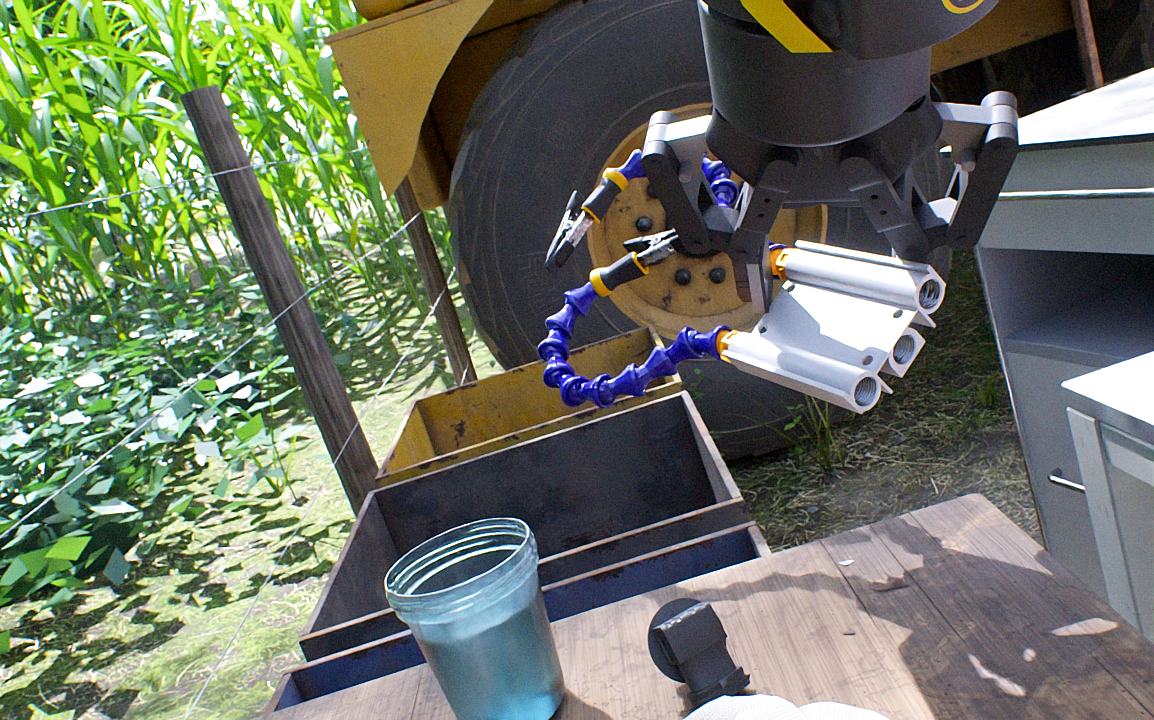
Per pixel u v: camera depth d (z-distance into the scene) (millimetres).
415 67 2445
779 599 453
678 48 2505
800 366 422
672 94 2565
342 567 1389
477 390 2173
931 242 415
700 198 439
